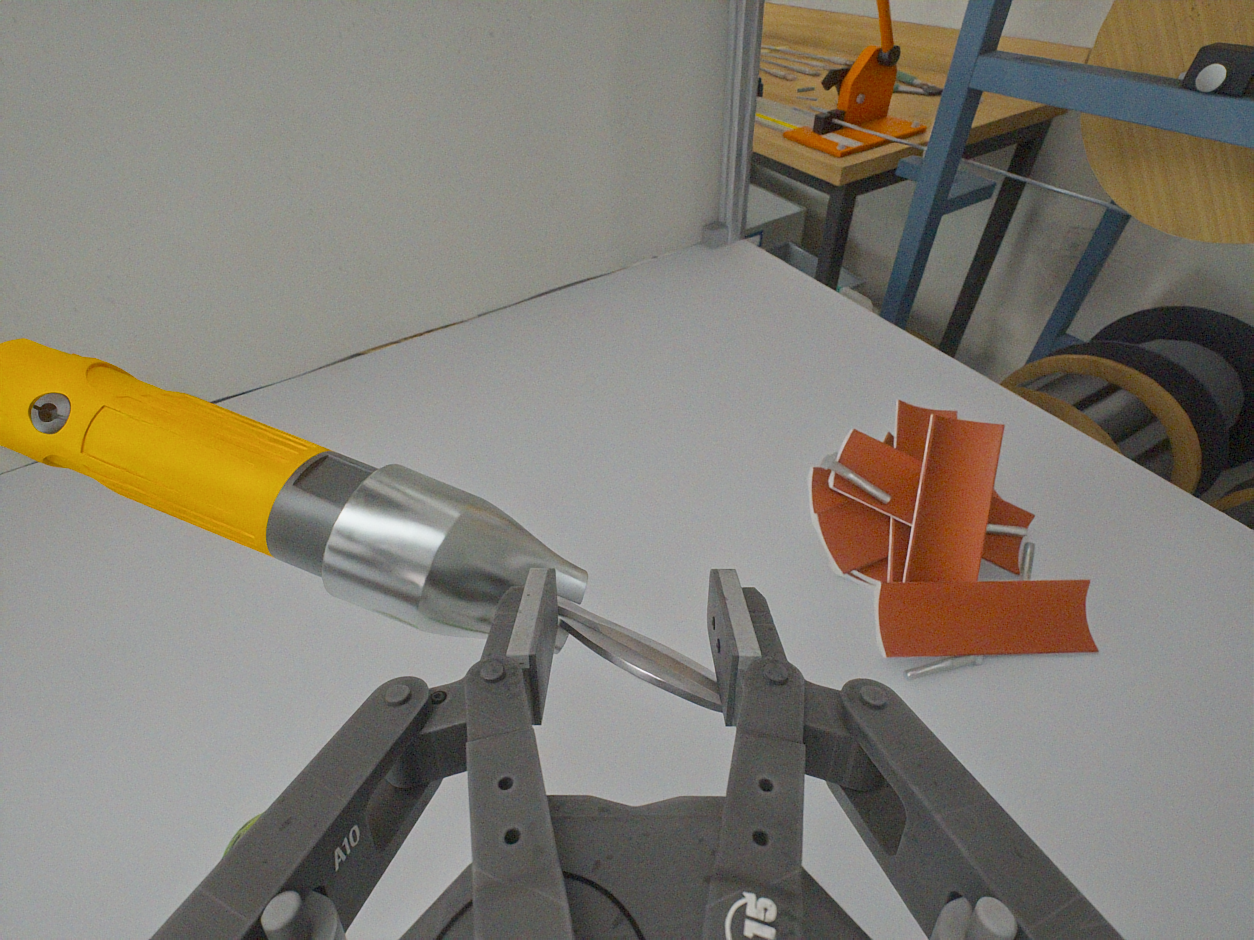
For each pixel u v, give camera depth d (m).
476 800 0.091
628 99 0.916
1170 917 0.393
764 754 0.098
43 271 0.703
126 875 0.454
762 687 0.118
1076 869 0.415
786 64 1.703
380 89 0.756
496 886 0.079
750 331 0.923
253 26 0.664
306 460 0.183
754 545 0.632
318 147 0.764
